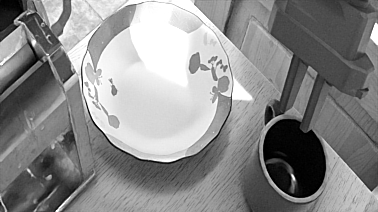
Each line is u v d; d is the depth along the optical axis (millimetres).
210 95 501
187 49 528
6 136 320
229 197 475
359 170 839
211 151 498
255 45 903
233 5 904
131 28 517
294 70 417
